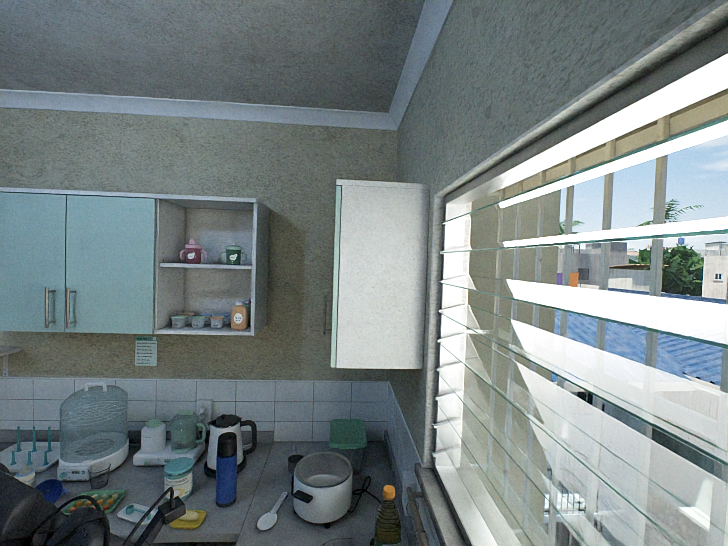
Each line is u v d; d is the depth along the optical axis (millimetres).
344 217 1059
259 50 1215
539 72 485
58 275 1390
